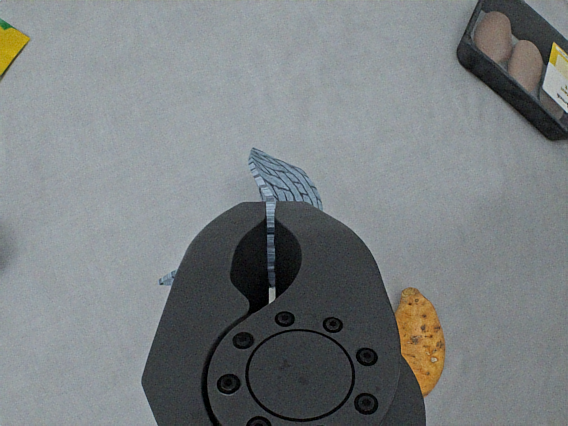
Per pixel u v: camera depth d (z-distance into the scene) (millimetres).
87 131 296
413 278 329
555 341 352
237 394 69
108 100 301
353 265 106
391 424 74
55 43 296
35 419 264
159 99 308
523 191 358
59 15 299
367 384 71
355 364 75
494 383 334
